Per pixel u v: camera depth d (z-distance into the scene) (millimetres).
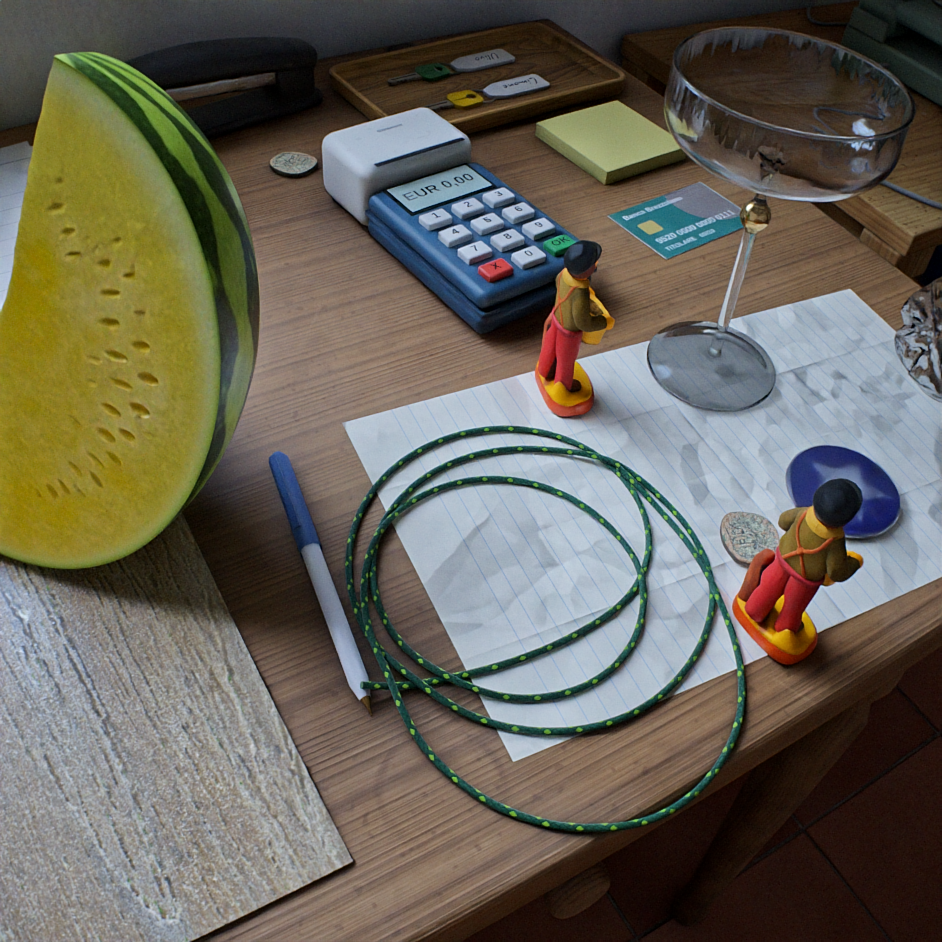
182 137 303
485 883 321
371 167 545
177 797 333
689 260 576
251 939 303
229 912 307
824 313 549
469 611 396
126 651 371
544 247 521
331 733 356
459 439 462
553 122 662
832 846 1098
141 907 305
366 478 442
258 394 475
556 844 332
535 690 373
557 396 470
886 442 479
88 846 318
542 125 658
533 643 388
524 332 519
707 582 413
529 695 368
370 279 543
